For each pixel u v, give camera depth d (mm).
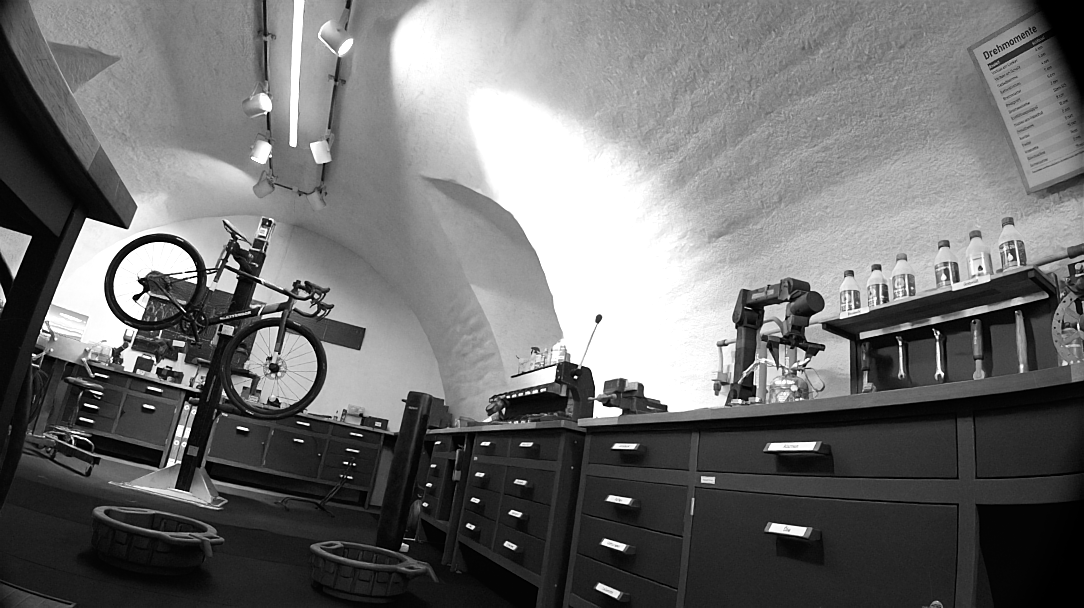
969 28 1300
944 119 1444
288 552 2588
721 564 1253
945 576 782
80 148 512
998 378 772
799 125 1875
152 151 4486
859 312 1514
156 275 3357
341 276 6607
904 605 830
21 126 452
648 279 2844
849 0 1556
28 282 573
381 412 6426
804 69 1786
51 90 424
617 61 2440
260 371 5991
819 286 1924
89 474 3250
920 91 1485
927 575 812
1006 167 1312
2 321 551
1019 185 1284
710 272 2435
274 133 4572
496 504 2656
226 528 2814
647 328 2915
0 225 589
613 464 1807
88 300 5403
